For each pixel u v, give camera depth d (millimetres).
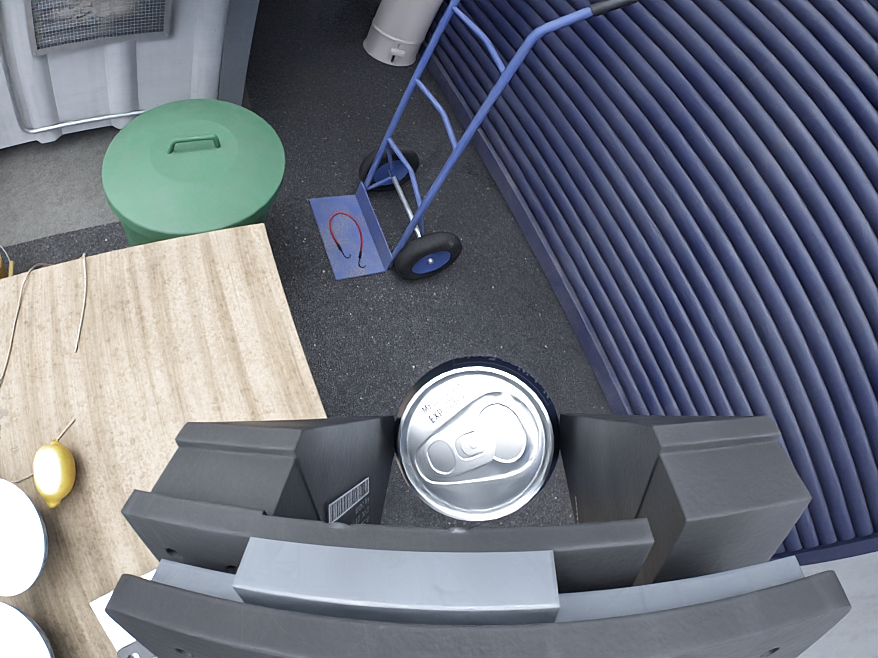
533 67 1857
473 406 149
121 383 442
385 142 1540
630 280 1734
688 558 62
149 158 844
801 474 1222
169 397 464
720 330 1433
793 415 1244
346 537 54
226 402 493
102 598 324
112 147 833
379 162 1632
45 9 790
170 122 909
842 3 772
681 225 1481
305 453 76
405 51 2285
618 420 95
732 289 1371
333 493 90
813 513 1184
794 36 940
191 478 67
